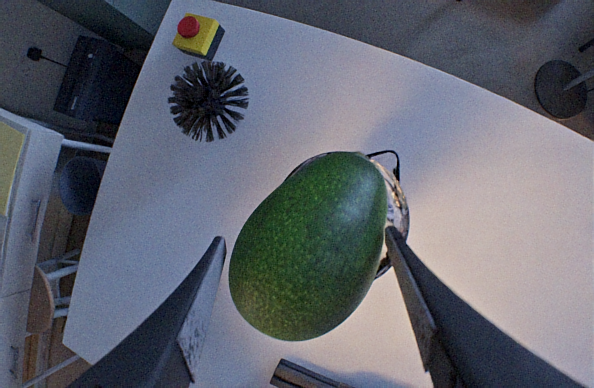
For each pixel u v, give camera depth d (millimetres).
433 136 595
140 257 694
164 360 92
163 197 684
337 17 1399
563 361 548
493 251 577
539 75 1236
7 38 982
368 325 616
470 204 584
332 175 162
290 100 639
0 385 879
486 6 1288
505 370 75
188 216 674
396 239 148
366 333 616
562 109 1218
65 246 1636
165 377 89
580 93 1200
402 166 605
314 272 142
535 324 561
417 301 112
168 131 682
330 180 160
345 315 157
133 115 697
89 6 966
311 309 145
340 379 624
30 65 1115
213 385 669
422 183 599
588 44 1142
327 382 612
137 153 695
